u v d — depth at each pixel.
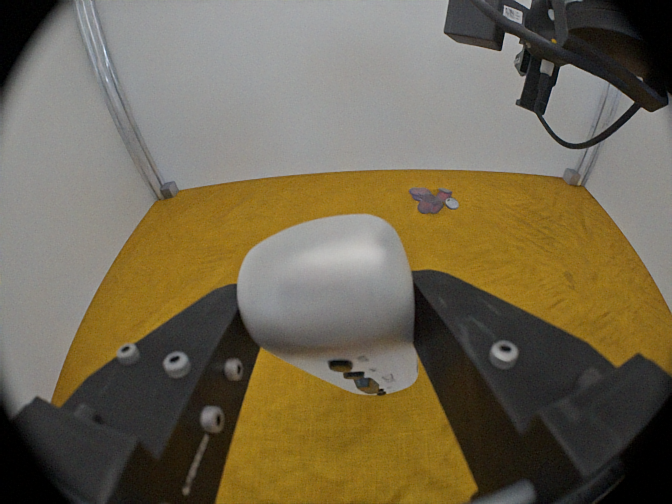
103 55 0.315
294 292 0.063
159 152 0.551
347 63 0.414
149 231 0.529
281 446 0.230
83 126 0.341
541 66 0.129
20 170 0.205
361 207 0.503
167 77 0.407
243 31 0.357
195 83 0.428
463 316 0.061
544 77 0.131
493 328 0.054
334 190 0.552
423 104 0.467
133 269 0.444
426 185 0.540
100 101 0.372
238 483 0.195
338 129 0.524
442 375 0.060
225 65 0.407
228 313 0.071
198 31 0.343
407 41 0.371
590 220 0.421
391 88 0.448
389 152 0.561
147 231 0.531
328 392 0.275
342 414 0.255
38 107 0.212
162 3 0.278
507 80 0.394
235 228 0.497
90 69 0.311
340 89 0.455
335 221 0.074
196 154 0.565
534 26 0.097
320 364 0.078
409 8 0.320
